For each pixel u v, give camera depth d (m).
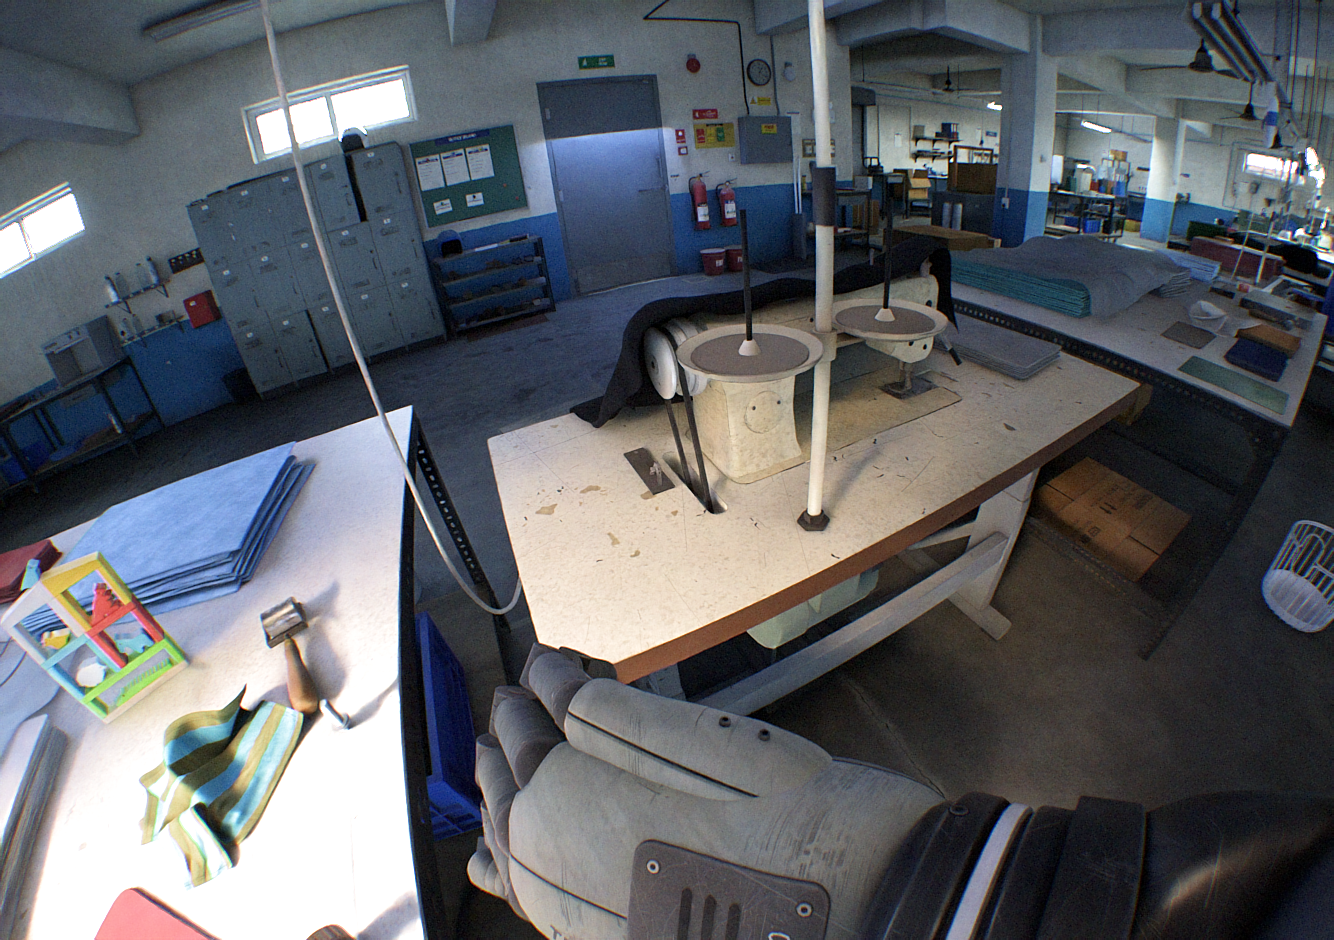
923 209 9.523
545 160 4.152
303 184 0.380
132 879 0.217
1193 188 7.914
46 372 2.718
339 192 3.107
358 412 3.039
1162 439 1.823
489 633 1.161
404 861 0.282
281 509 0.711
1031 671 1.069
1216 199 7.493
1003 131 4.821
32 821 0.217
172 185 2.776
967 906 0.050
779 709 1.119
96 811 0.258
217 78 2.574
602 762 0.101
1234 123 5.019
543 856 0.092
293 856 0.272
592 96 4.024
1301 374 0.759
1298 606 0.930
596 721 0.104
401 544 0.622
